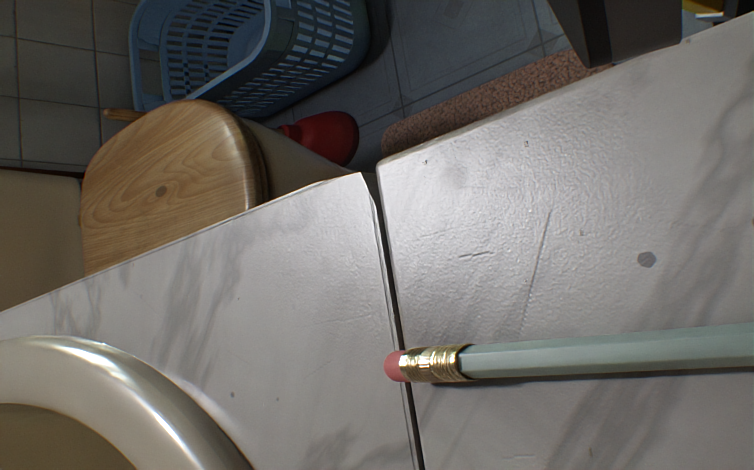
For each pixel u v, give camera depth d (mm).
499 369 165
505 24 1346
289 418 228
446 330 187
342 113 1612
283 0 1738
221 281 257
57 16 1722
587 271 161
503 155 178
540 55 1292
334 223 218
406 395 196
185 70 1809
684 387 145
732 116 141
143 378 278
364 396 206
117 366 290
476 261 182
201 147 1057
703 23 1097
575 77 1228
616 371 150
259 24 1831
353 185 213
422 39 1484
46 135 1636
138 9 1754
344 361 212
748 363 132
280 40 1431
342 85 1642
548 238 168
